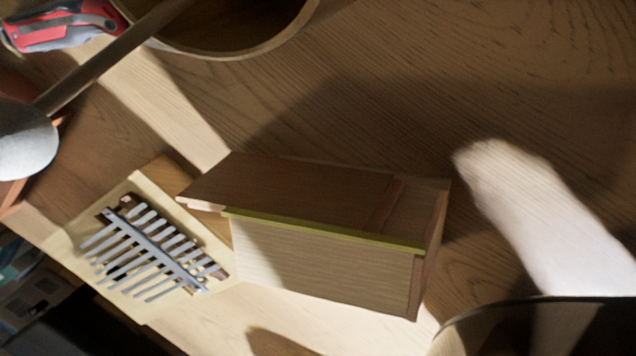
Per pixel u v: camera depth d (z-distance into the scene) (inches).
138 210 16.00
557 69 11.04
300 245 11.99
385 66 12.28
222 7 10.03
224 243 16.03
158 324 22.61
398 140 13.30
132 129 16.39
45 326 59.01
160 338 88.60
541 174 12.50
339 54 12.51
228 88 14.21
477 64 11.53
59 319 59.90
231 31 9.25
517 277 14.50
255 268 13.03
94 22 13.49
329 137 13.98
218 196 12.89
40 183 19.68
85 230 18.12
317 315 18.52
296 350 20.17
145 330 88.80
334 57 12.60
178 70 14.45
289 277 12.77
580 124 11.52
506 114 11.95
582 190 12.39
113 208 16.51
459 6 10.98
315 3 7.15
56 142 7.50
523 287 14.63
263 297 19.02
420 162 13.45
